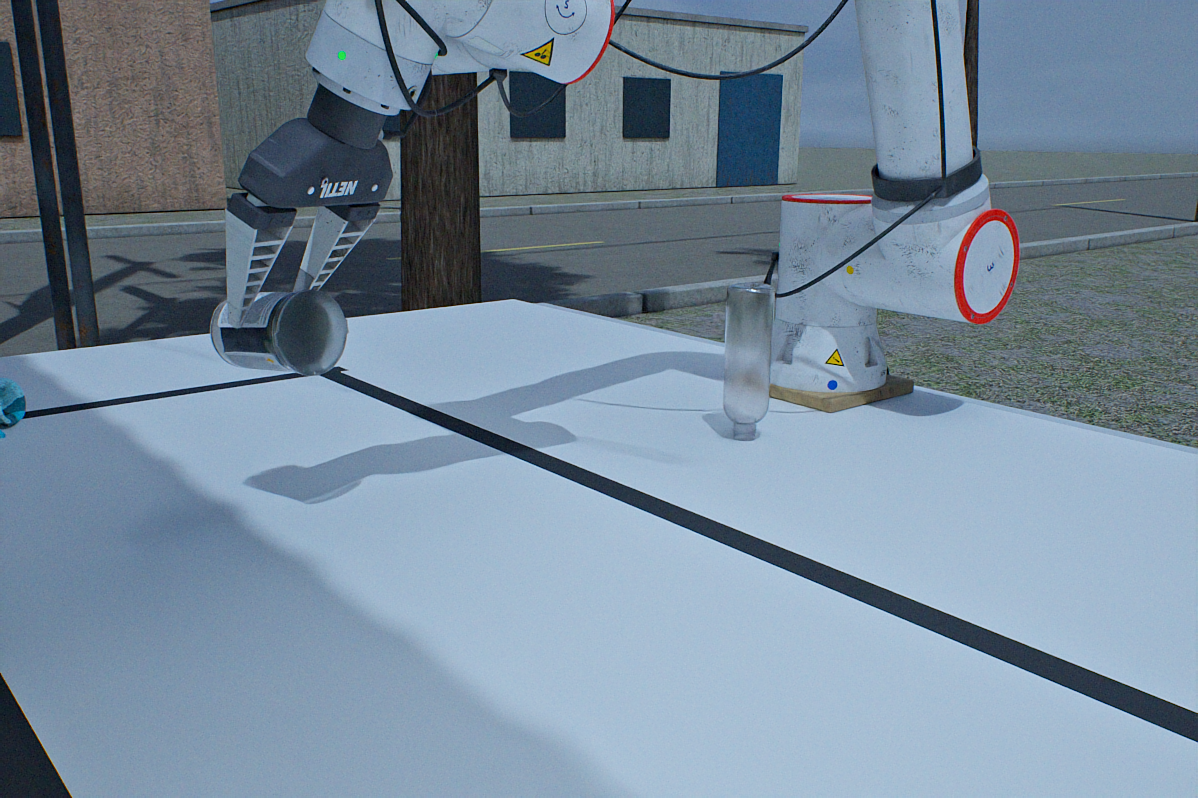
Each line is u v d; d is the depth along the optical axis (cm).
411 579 70.3
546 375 129.2
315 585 69.3
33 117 455.9
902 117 97.4
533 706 54.9
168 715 53.9
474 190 468.0
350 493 86.9
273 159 68.0
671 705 55.1
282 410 112.3
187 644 61.3
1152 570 72.7
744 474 92.4
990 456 98.0
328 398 117.5
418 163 452.3
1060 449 100.4
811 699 55.8
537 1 70.1
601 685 57.1
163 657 59.8
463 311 174.5
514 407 114.2
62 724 53.1
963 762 50.4
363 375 128.6
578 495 86.8
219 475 91.2
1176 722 53.9
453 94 446.9
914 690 56.8
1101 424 407.5
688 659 59.9
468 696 55.9
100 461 94.8
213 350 142.4
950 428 107.2
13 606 66.1
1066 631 63.7
